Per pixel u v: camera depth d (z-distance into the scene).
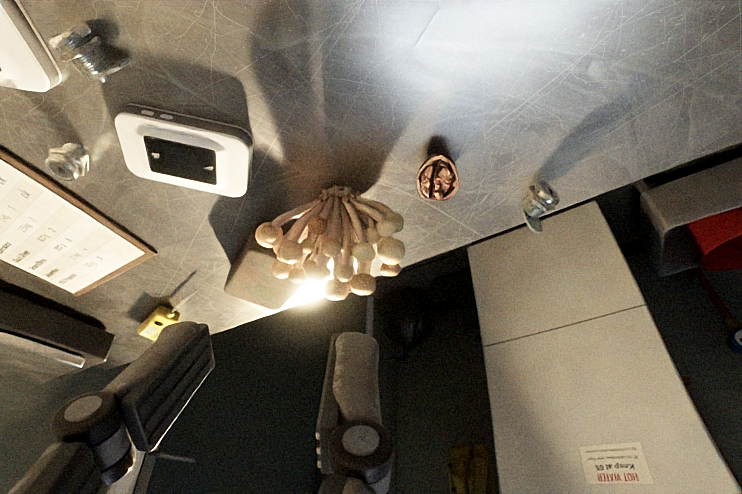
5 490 0.603
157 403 0.072
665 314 1.350
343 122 0.221
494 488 1.363
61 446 0.052
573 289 1.132
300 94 0.205
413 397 1.923
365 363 0.083
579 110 0.201
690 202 1.063
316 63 0.189
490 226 0.296
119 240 0.326
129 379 0.069
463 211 0.283
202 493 1.100
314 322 1.943
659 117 0.198
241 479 1.243
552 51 0.173
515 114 0.208
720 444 1.056
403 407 1.926
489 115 0.210
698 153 0.217
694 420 0.759
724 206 0.993
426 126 0.221
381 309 2.015
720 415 1.090
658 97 0.188
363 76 0.195
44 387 0.700
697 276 1.279
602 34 0.163
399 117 0.216
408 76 0.193
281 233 0.257
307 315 1.913
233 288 0.338
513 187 0.258
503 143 0.227
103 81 0.181
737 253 1.140
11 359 0.465
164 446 1.057
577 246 1.200
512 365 1.134
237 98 0.208
